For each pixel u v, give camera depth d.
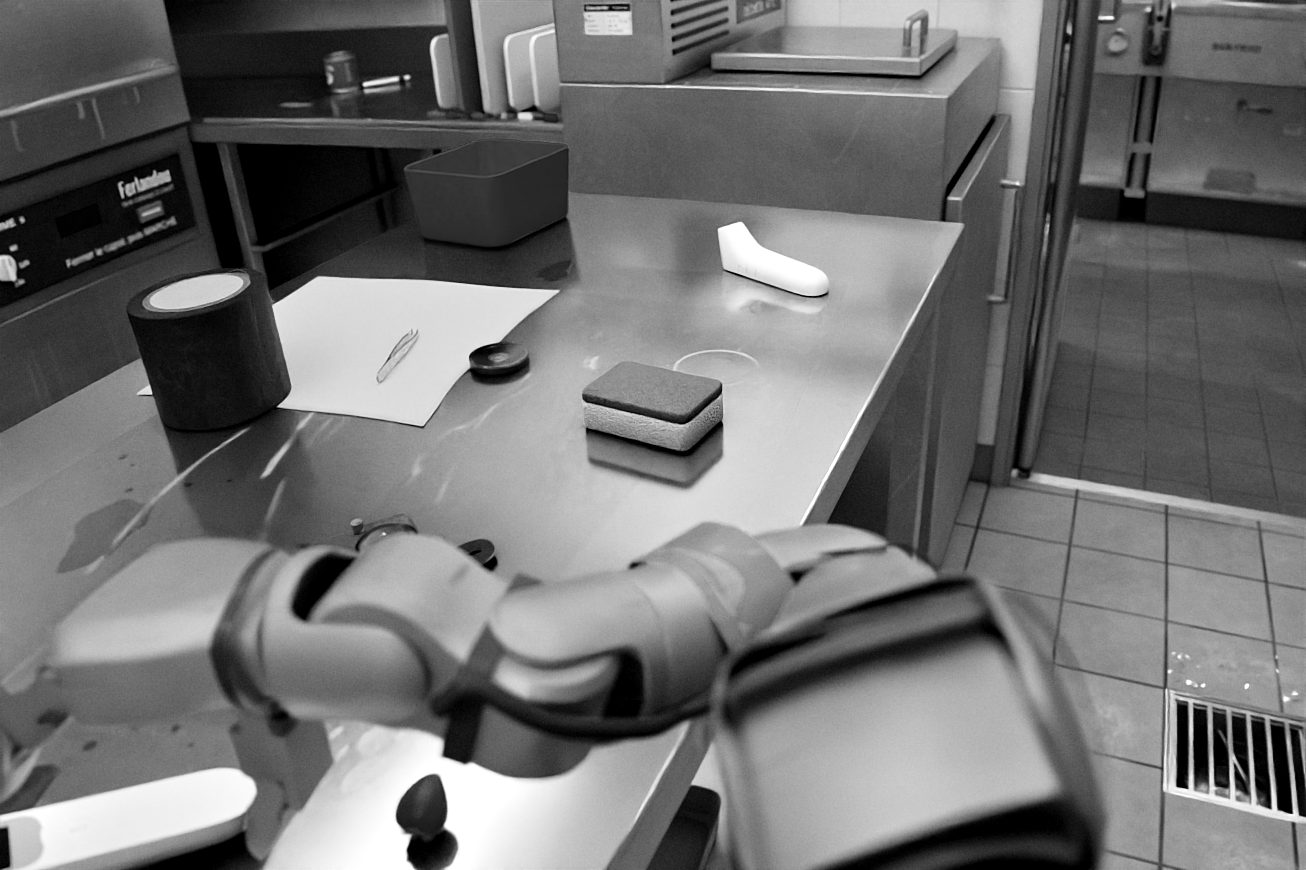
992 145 1.708
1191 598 1.936
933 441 1.636
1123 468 2.370
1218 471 2.333
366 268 1.158
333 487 0.728
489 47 1.816
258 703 0.338
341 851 0.446
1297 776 1.577
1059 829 0.185
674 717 0.341
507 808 0.464
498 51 1.844
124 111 1.935
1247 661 1.770
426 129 1.861
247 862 0.442
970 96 1.571
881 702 0.204
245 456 0.777
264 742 0.361
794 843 0.185
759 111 1.497
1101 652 1.821
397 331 0.980
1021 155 1.973
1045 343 2.180
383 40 2.450
